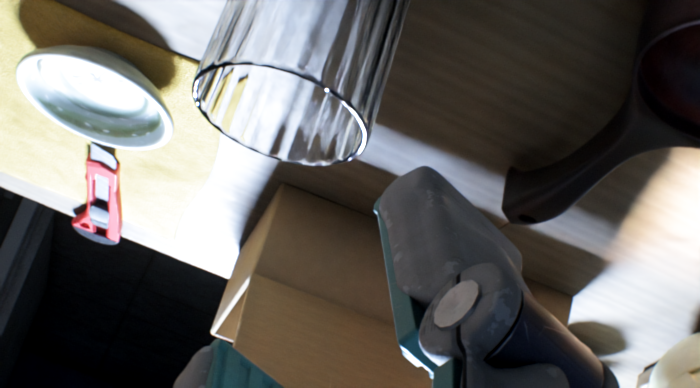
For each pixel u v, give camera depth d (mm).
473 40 457
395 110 529
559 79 464
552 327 129
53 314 4718
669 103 415
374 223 647
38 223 3396
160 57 544
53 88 585
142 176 692
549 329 128
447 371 123
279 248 623
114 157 678
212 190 683
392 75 501
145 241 807
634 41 424
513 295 125
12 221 3254
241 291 641
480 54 465
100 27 534
